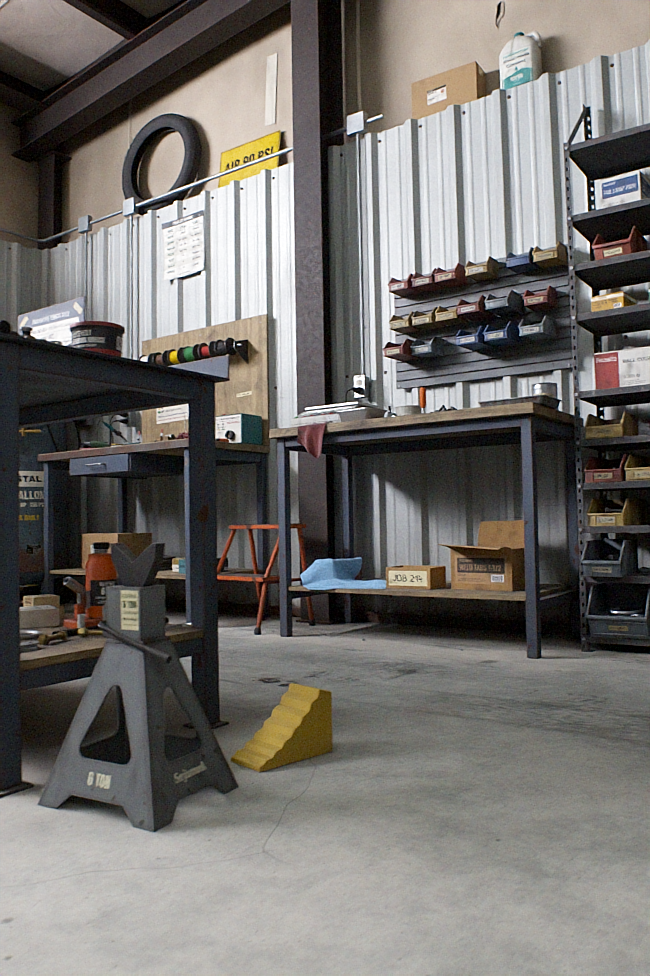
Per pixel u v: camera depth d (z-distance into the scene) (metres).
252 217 4.325
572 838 1.184
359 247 3.848
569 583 3.236
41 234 5.480
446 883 1.047
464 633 3.351
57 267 5.350
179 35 4.562
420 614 3.628
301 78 3.922
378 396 3.798
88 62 5.170
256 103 4.511
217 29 4.349
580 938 0.896
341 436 3.212
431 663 2.671
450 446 3.474
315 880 1.064
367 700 2.141
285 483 3.375
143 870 1.102
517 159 3.429
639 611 2.803
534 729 1.808
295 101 3.941
